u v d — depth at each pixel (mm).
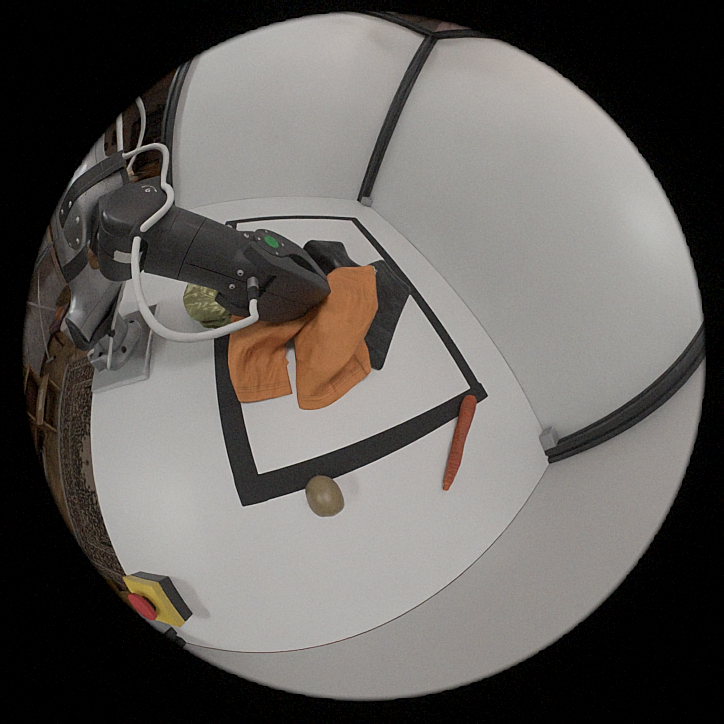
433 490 249
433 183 489
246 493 186
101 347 140
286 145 472
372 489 232
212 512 156
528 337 390
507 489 271
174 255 108
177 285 303
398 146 532
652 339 104
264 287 193
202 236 120
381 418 291
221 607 73
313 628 93
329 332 268
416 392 331
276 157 501
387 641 75
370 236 599
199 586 81
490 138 264
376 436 274
